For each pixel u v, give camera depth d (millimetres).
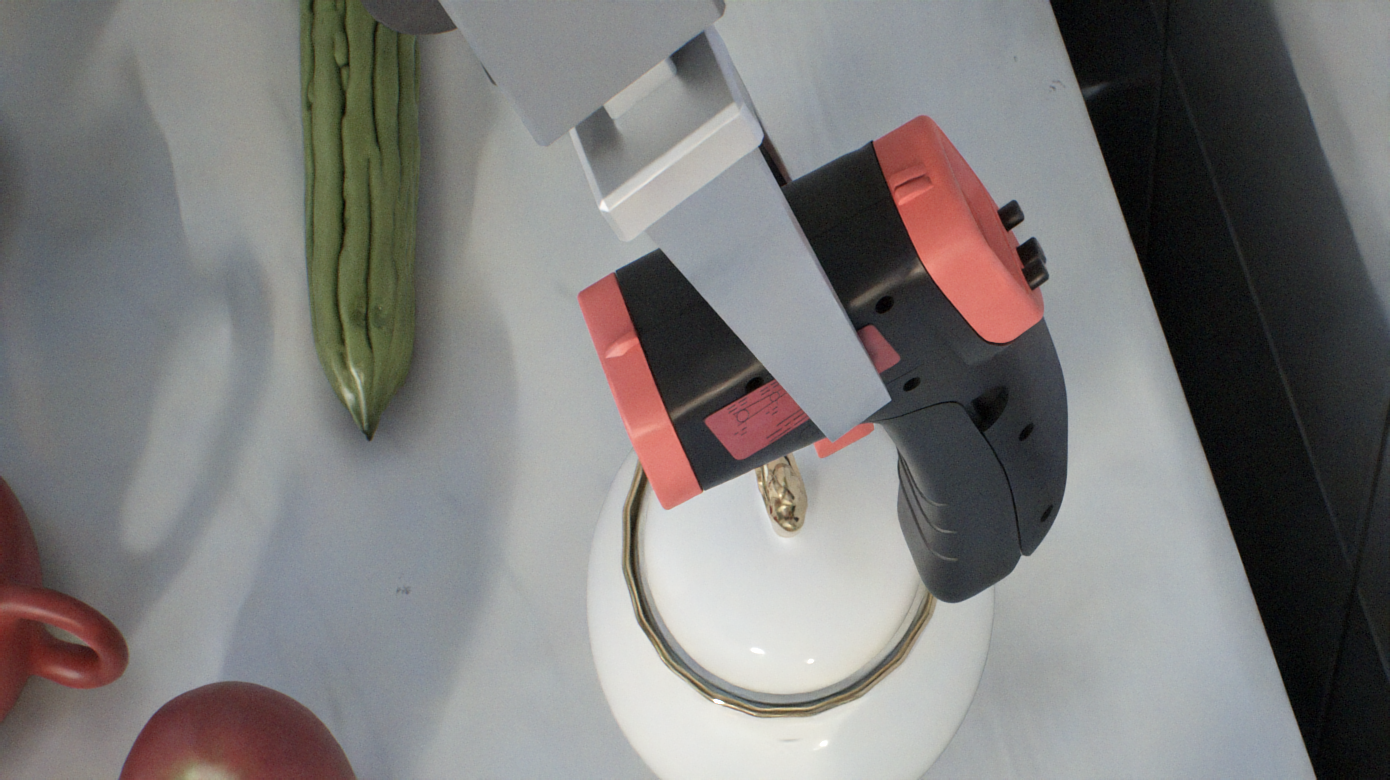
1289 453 1399
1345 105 1188
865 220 804
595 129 726
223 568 1115
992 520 908
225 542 1118
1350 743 1428
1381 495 1276
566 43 706
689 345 801
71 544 1118
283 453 1127
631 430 799
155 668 1104
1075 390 1134
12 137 1163
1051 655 1105
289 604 1111
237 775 1023
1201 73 1376
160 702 1101
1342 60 1177
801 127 1164
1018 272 840
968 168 840
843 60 1172
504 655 1106
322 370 1137
